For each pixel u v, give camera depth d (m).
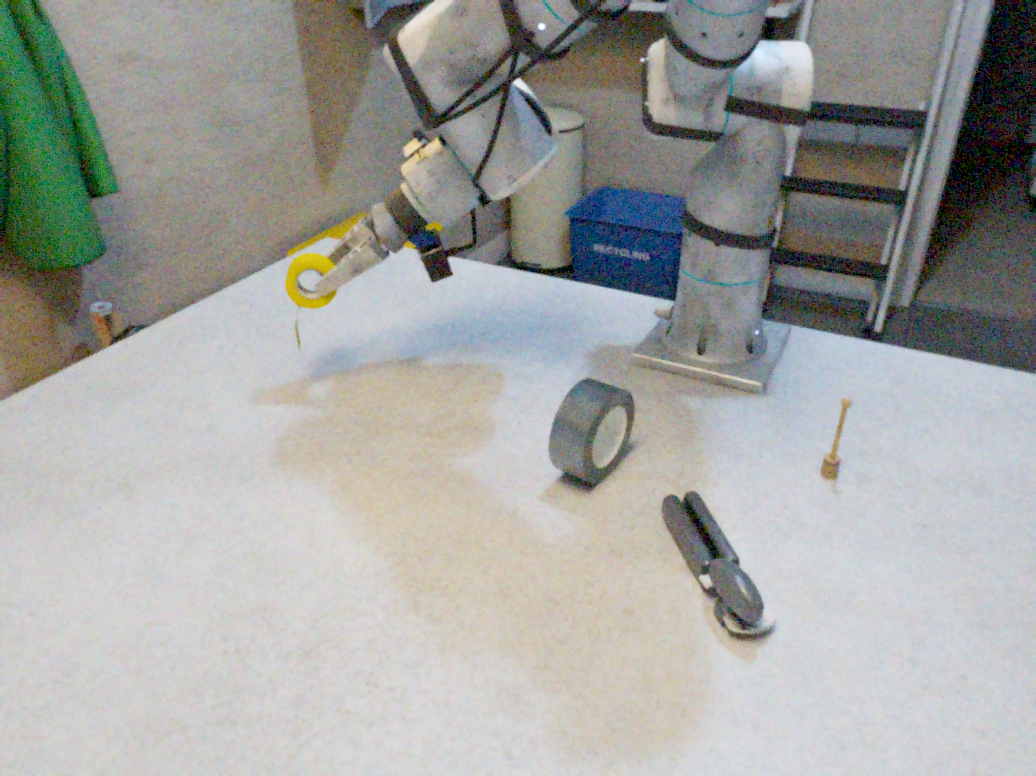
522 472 0.958
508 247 3.401
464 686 0.698
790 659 0.719
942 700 0.680
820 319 2.852
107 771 0.633
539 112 0.943
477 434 1.027
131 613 0.774
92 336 1.715
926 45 2.516
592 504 0.906
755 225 1.048
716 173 1.028
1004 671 0.705
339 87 2.236
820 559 0.827
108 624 0.763
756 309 1.129
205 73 1.821
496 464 0.972
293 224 2.195
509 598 0.785
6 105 1.313
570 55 3.058
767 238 1.065
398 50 0.837
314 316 1.326
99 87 1.600
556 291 1.399
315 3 2.080
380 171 2.493
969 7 2.408
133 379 1.156
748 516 0.885
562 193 3.062
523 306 1.349
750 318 1.128
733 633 0.745
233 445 1.013
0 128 1.302
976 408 1.066
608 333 1.262
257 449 1.005
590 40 2.995
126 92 1.656
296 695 0.692
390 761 0.638
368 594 0.792
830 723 0.663
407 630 0.752
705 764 0.633
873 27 2.558
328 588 0.800
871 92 2.650
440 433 1.030
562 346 1.227
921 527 0.867
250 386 1.136
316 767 0.634
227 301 1.379
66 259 1.434
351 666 0.718
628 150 3.135
